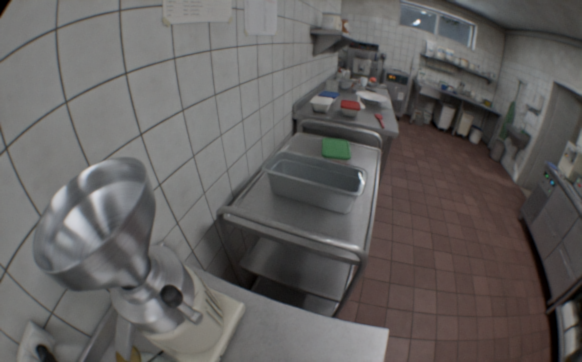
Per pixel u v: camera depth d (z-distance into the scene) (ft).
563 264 2.385
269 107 3.369
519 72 6.617
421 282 4.373
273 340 1.305
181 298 0.633
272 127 3.707
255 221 1.966
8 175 0.311
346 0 10.368
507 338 2.562
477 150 10.614
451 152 9.893
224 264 3.060
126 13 0.740
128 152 1.230
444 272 4.511
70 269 0.293
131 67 1.012
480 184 7.645
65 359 0.478
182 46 1.372
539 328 2.218
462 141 11.401
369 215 2.456
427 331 3.386
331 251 2.022
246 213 1.997
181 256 2.058
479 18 7.237
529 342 2.093
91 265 0.345
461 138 11.810
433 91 10.634
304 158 2.712
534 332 2.232
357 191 2.359
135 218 0.483
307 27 3.952
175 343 0.809
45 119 0.518
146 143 1.380
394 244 5.325
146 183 0.564
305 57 4.375
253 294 1.596
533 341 2.032
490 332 2.901
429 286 4.259
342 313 3.933
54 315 0.553
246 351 1.221
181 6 1.134
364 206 2.578
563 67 2.561
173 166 1.739
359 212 2.496
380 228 5.776
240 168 2.972
